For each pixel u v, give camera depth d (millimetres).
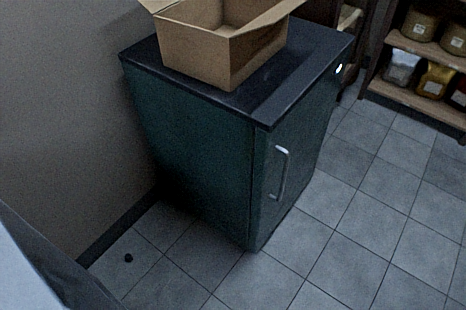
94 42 824
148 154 1287
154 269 1290
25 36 654
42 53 711
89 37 802
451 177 1577
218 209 1179
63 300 439
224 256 1327
